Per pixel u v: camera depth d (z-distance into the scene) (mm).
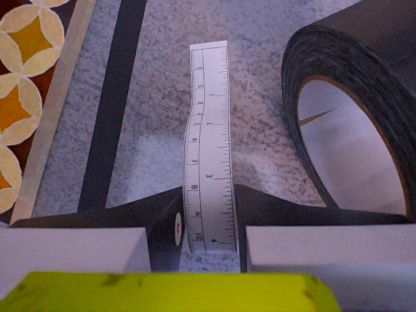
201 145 101
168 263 75
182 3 189
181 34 188
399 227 50
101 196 188
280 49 181
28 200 185
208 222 96
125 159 188
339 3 178
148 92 188
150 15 191
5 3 179
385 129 77
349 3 178
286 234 50
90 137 191
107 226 61
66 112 194
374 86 74
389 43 68
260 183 179
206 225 97
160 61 189
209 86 129
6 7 179
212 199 95
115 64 191
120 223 62
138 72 190
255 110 181
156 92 188
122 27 192
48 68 175
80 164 191
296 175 177
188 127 109
